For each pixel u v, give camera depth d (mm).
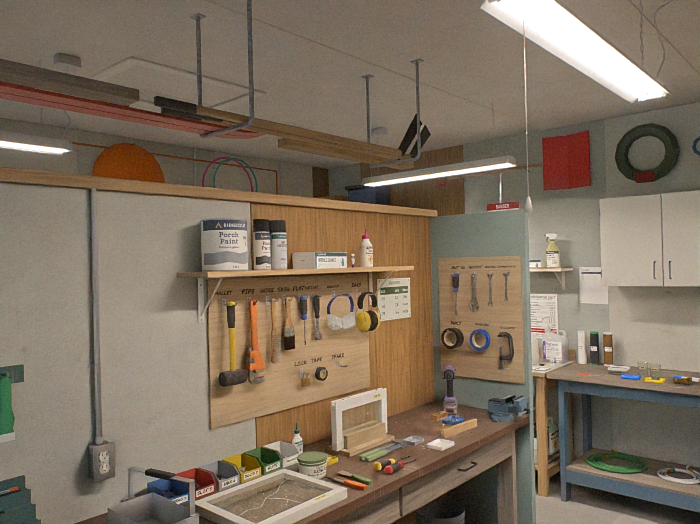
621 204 4021
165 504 1791
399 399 3105
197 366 2179
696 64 3194
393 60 3015
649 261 3908
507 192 4917
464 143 5149
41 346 1771
